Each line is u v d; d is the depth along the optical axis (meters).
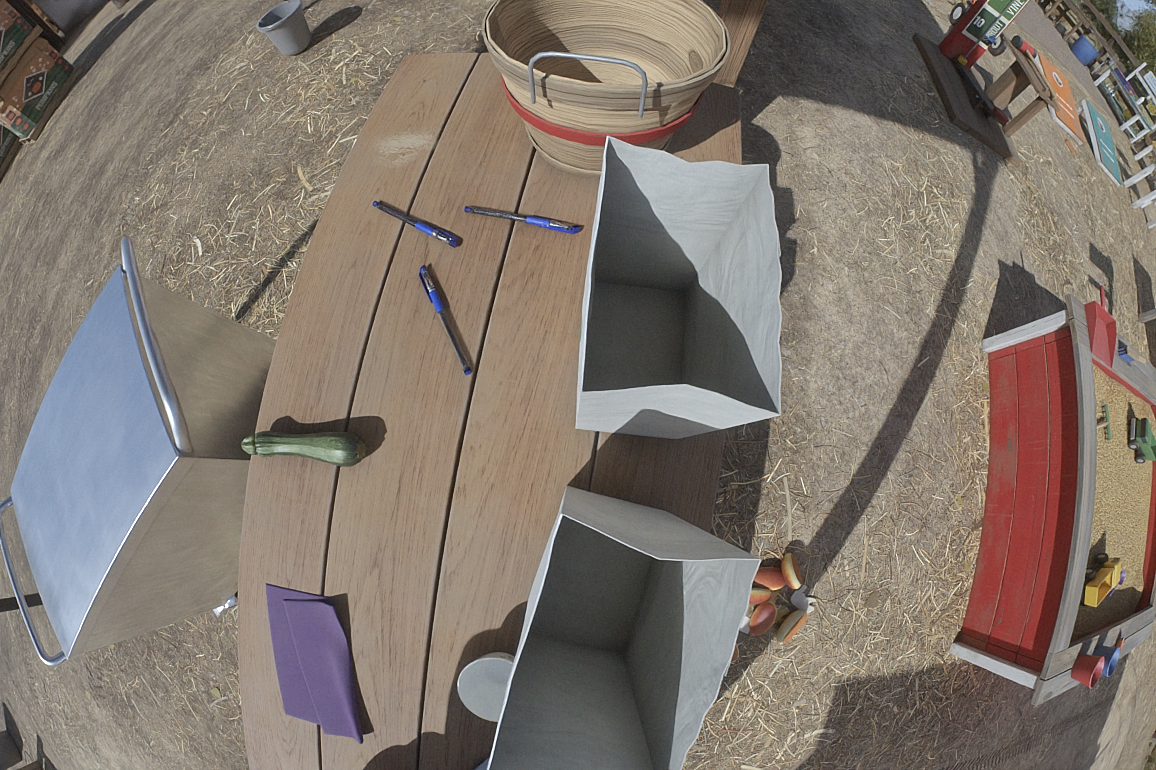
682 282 0.447
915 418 1.279
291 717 0.387
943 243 1.404
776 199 1.408
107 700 1.003
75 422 0.460
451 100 0.526
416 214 0.493
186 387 0.570
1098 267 1.458
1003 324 1.350
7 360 1.312
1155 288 1.498
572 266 0.481
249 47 1.636
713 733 1.110
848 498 1.236
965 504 1.225
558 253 0.483
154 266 1.379
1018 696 1.045
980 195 1.470
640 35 0.428
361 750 0.384
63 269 1.405
